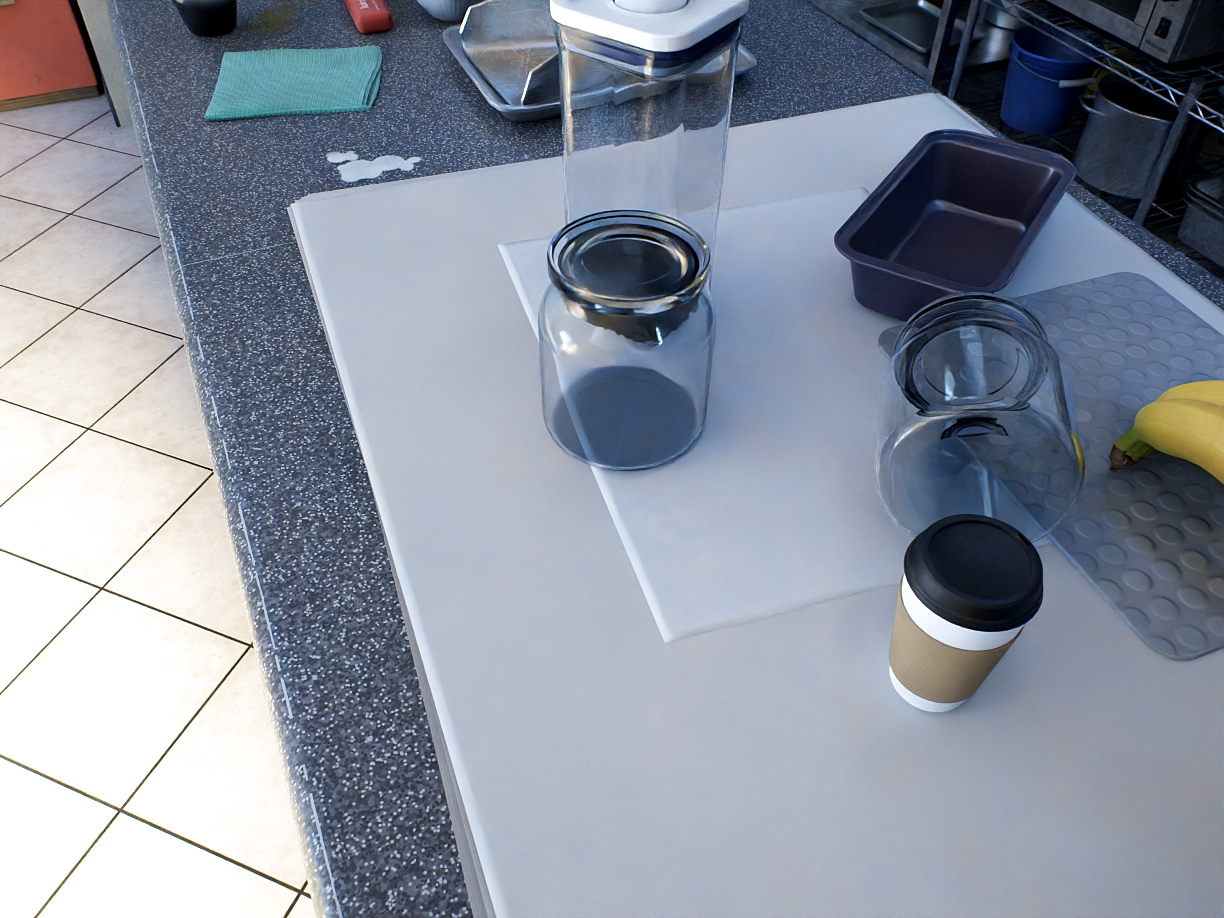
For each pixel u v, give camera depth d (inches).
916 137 40.01
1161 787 20.48
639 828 19.76
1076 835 19.75
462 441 27.44
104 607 66.67
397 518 25.44
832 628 23.17
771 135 40.02
